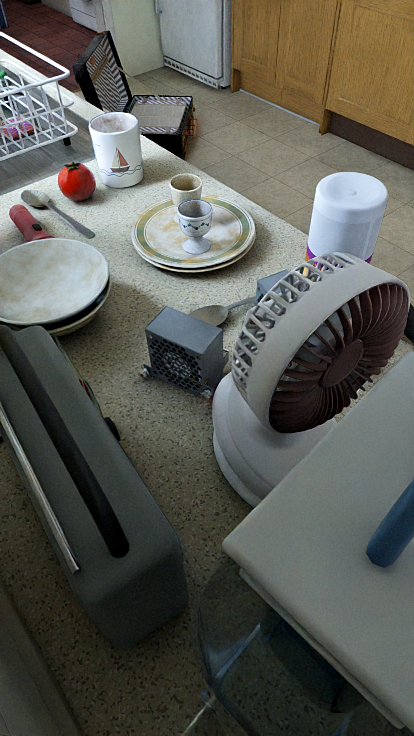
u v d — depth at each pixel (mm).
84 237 773
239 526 215
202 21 3067
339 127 2839
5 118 1003
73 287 656
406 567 202
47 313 625
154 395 573
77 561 304
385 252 2186
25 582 443
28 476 341
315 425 373
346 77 2587
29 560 455
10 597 432
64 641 412
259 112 3113
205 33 3098
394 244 2221
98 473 348
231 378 492
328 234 575
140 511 329
